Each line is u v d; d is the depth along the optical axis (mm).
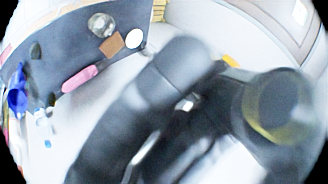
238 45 759
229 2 584
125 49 515
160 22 1101
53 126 244
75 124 295
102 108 373
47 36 151
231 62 740
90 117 335
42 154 138
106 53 413
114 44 417
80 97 370
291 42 347
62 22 175
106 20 307
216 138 56
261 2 385
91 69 371
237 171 293
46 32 139
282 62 499
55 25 157
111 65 525
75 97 361
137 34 498
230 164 318
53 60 218
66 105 324
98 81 444
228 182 260
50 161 146
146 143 335
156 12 941
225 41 826
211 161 52
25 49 83
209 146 56
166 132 51
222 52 907
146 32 550
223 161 327
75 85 329
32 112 172
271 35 477
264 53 610
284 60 475
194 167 52
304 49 243
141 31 485
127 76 502
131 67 546
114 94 426
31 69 136
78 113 326
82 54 325
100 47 368
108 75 480
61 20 167
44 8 250
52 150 183
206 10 764
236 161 327
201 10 794
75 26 228
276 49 501
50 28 146
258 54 659
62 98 333
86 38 298
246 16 555
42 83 204
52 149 185
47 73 213
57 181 107
